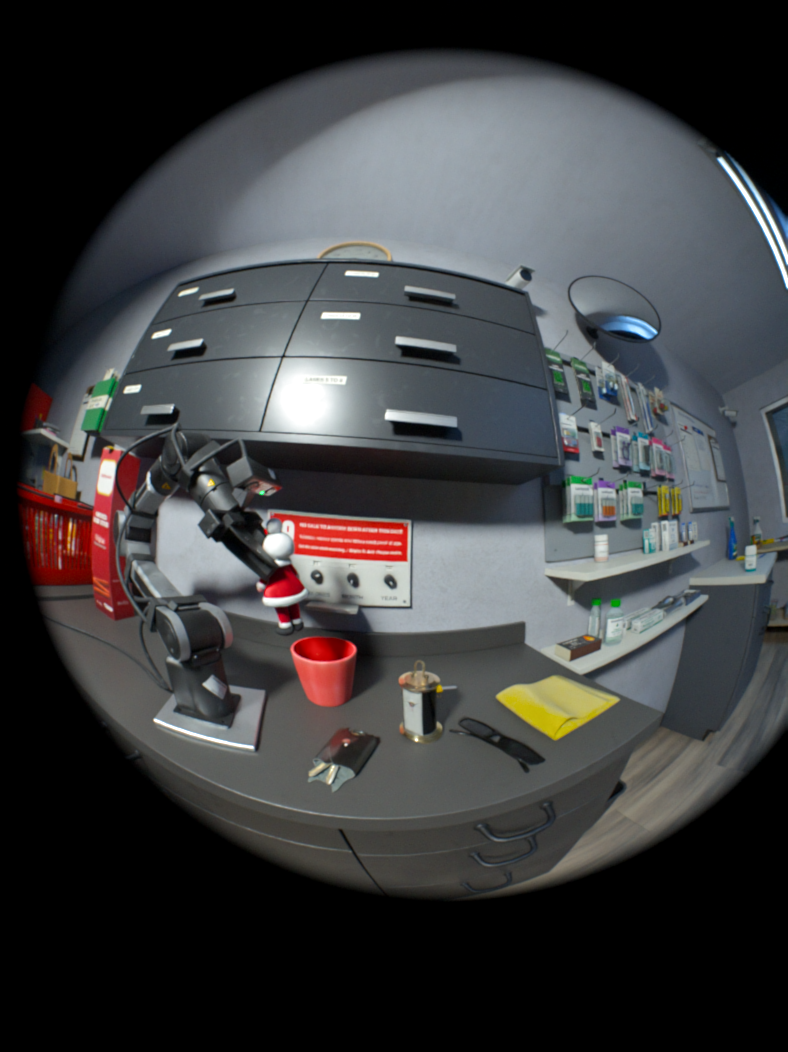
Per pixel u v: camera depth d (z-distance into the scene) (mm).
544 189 559
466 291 577
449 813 93
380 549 554
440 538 609
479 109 227
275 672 324
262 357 411
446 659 496
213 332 387
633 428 883
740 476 1352
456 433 465
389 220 758
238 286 428
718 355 1164
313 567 507
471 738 224
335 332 458
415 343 462
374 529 562
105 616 147
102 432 241
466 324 541
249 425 375
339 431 414
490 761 174
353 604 509
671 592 771
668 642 715
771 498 1049
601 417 837
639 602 714
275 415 391
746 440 1362
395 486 613
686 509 909
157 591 181
